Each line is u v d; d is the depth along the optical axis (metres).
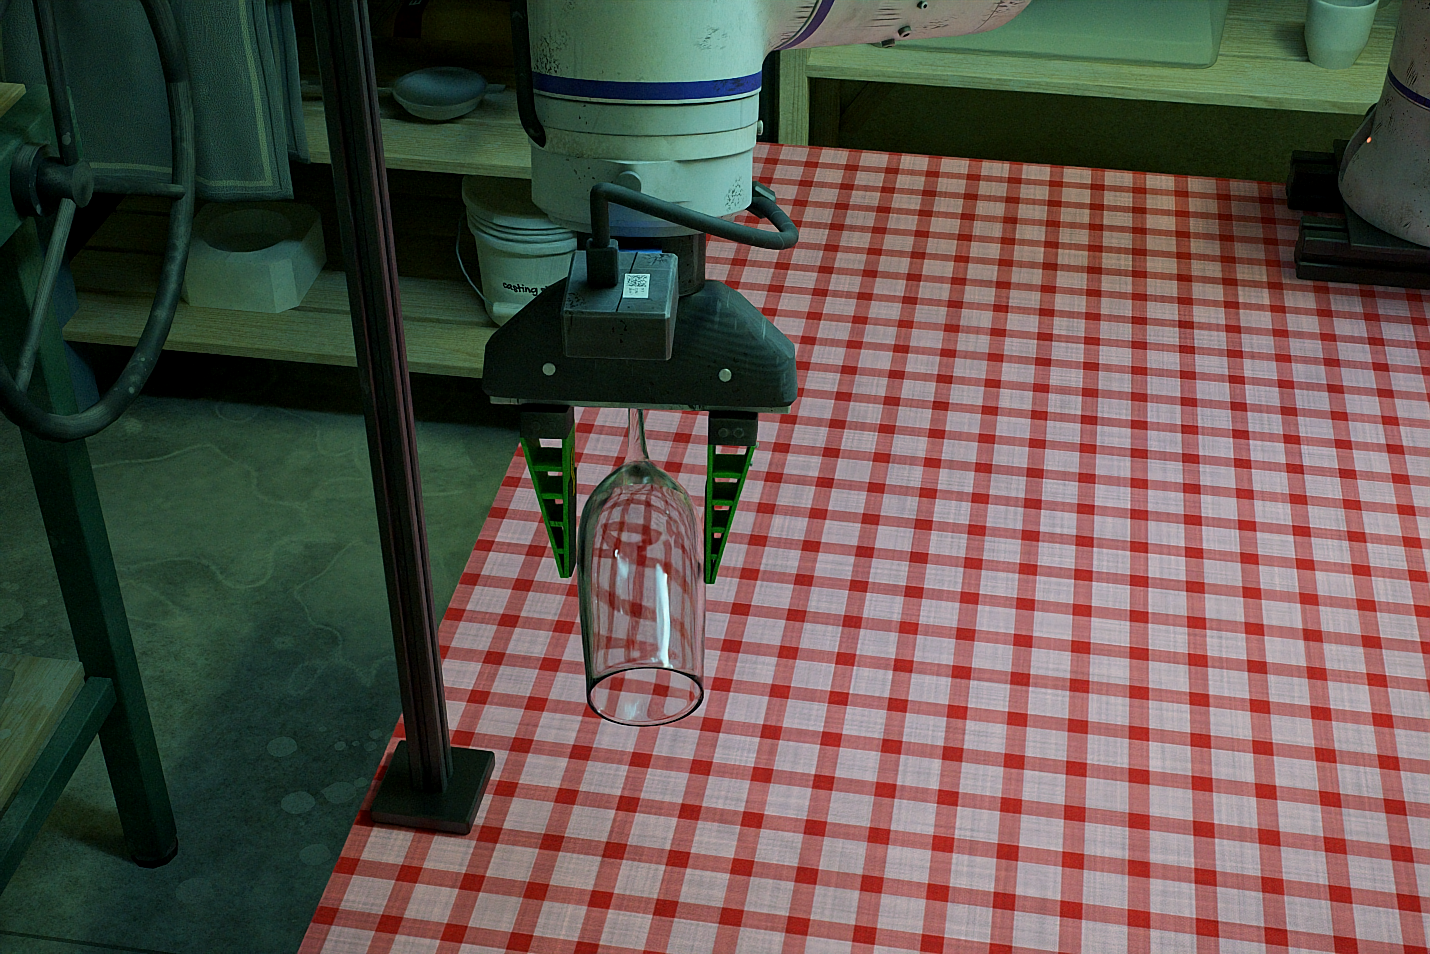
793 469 1.442
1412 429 1.482
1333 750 1.207
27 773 2.202
